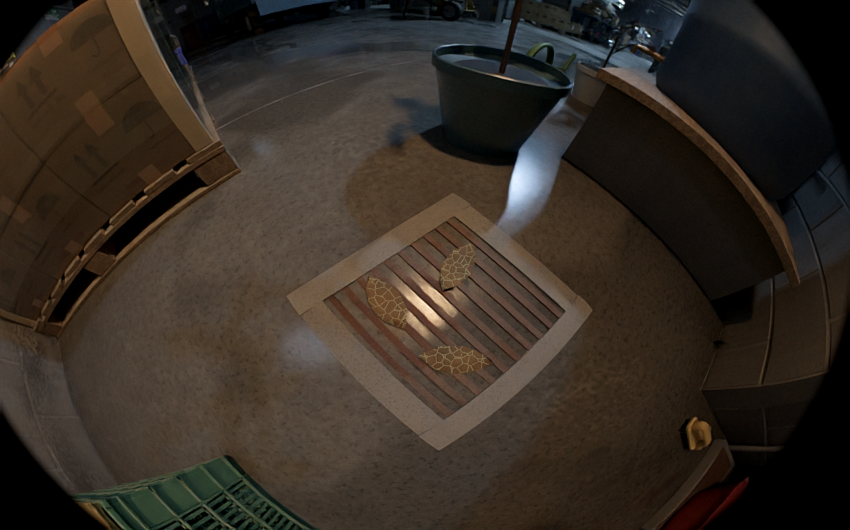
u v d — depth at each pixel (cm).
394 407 31.6
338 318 38.9
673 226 41.8
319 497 20.9
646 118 32.7
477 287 41.9
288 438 27.6
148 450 17.9
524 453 26.0
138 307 36.8
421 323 38.8
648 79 38.4
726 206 25.3
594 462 22.0
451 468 25.4
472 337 37.2
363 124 65.1
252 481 20.6
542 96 35.3
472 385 33.1
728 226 26.4
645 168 41.0
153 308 37.2
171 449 20.5
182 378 30.6
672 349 32.4
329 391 32.7
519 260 43.9
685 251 41.1
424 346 36.5
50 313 21.3
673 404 24.9
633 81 29.5
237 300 39.8
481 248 45.2
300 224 48.0
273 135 64.0
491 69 43.6
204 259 43.7
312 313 39.0
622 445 22.8
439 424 29.8
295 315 39.0
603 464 21.2
